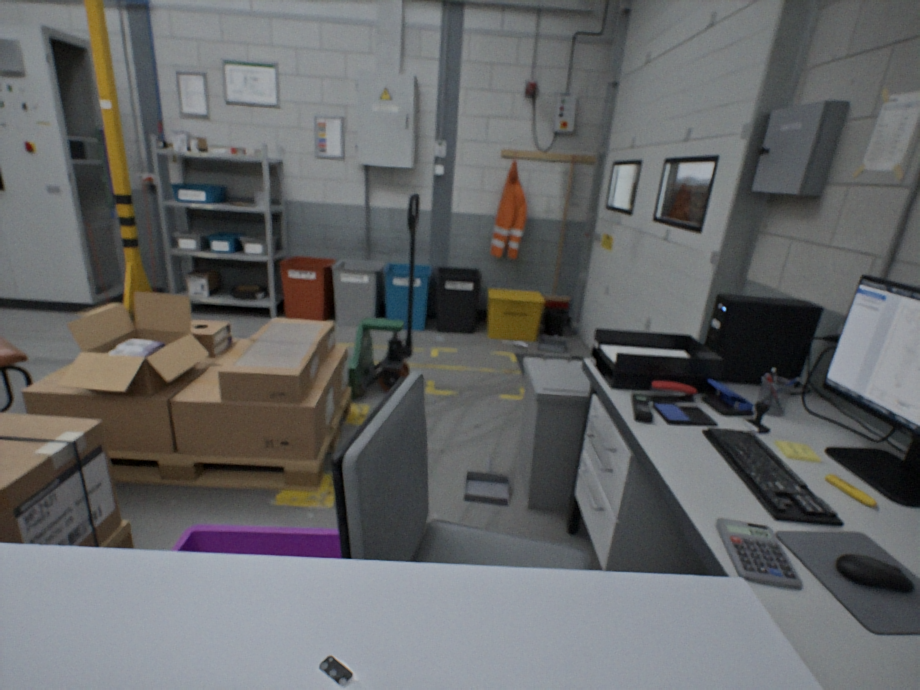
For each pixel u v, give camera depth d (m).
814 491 1.120
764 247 2.058
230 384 2.031
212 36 4.045
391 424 0.991
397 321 3.154
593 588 0.611
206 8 3.975
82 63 4.027
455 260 4.661
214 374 2.296
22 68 3.564
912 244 1.396
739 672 0.518
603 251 4.050
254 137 4.304
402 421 1.048
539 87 4.162
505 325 4.326
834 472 1.203
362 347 3.094
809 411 1.512
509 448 2.647
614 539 1.517
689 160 2.642
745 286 2.170
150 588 0.565
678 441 1.295
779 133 1.881
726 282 2.217
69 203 3.900
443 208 4.495
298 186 4.441
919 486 1.148
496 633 0.542
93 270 4.607
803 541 0.949
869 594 0.833
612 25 4.007
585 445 1.852
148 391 2.048
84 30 4.034
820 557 0.910
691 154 2.632
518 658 0.515
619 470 1.495
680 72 2.833
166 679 0.470
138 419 2.066
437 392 3.245
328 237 4.593
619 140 3.832
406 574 0.611
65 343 3.592
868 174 1.562
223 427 2.085
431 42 4.053
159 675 0.473
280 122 4.263
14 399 2.772
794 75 1.936
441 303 4.335
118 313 2.236
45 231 3.974
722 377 1.695
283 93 4.186
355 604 0.564
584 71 4.120
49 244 4.010
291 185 4.439
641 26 3.516
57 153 3.774
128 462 2.294
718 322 1.663
